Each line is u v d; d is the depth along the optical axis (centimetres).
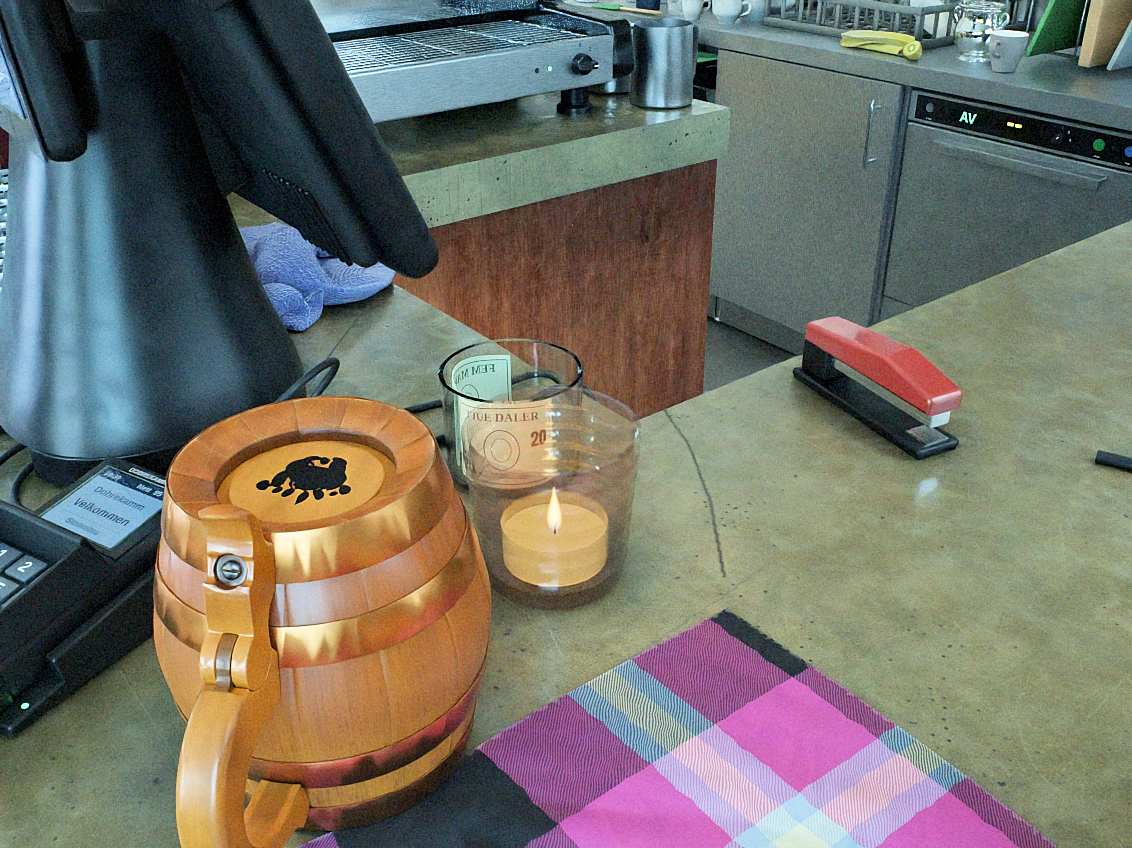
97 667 50.7
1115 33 231.9
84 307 63.3
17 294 65.6
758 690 49.9
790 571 58.0
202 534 37.3
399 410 44.4
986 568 58.0
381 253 64.0
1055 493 64.5
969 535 60.8
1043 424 71.9
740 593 56.4
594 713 48.7
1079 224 224.1
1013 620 54.2
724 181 300.0
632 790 44.8
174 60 62.6
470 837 42.5
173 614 39.1
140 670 51.5
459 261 134.2
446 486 41.3
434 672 40.1
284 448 43.7
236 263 68.6
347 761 39.9
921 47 243.2
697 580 57.4
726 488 65.3
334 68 55.3
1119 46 224.2
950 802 44.0
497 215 135.1
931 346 82.8
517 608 55.5
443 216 129.9
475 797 44.1
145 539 53.1
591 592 56.6
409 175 124.7
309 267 89.4
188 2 53.4
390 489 39.9
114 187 61.8
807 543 60.3
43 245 63.0
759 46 273.9
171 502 38.6
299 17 52.9
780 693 49.8
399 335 85.4
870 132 251.5
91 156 60.8
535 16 154.4
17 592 50.5
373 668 38.5
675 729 47.8
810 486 65.4
